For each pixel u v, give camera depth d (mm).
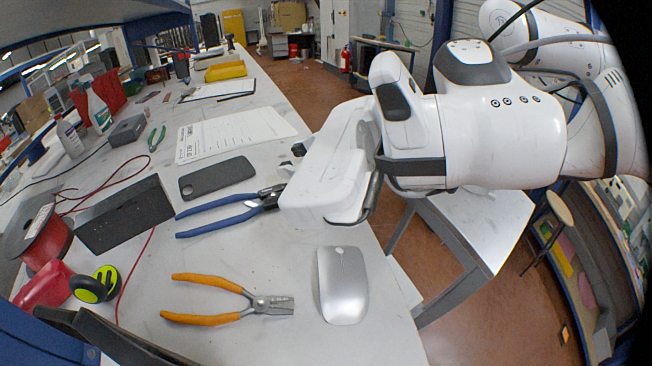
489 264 230
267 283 282
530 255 892
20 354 117
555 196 575
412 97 126
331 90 3118
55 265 256
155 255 330
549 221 771
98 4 473
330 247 288
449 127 119
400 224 856
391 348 203
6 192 671
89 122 894
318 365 207
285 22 5898
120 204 308
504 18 86
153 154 549
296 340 230
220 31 3388
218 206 379
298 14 5680
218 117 637
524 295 742
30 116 1445
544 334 496
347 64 2856
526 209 274
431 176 147
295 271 289
